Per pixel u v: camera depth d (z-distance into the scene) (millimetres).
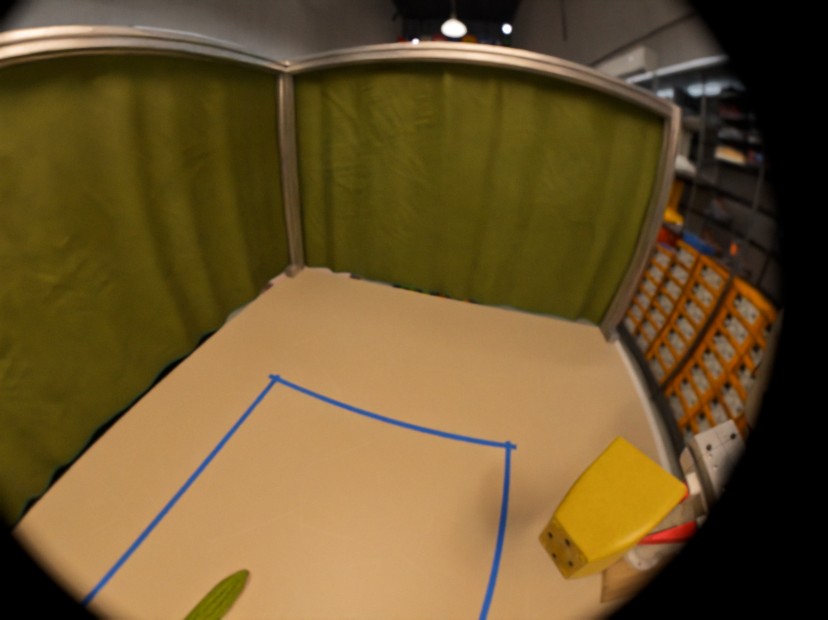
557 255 591
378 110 616
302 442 386
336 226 843
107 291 350
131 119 312
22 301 185
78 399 277
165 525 201
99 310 330
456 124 561
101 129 271
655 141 314
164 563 143
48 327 232
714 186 529
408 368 543
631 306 1307
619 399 358
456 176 629
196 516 233
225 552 193
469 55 424
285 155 741
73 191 253
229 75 484
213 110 487
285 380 511
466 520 245
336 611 133
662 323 907
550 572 123
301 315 714
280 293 812
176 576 132
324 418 433
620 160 403
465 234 682
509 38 6319
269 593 148
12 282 166
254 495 288
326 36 3555
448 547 211
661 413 684
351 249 881
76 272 281
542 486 260
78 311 290
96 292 324
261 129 664
